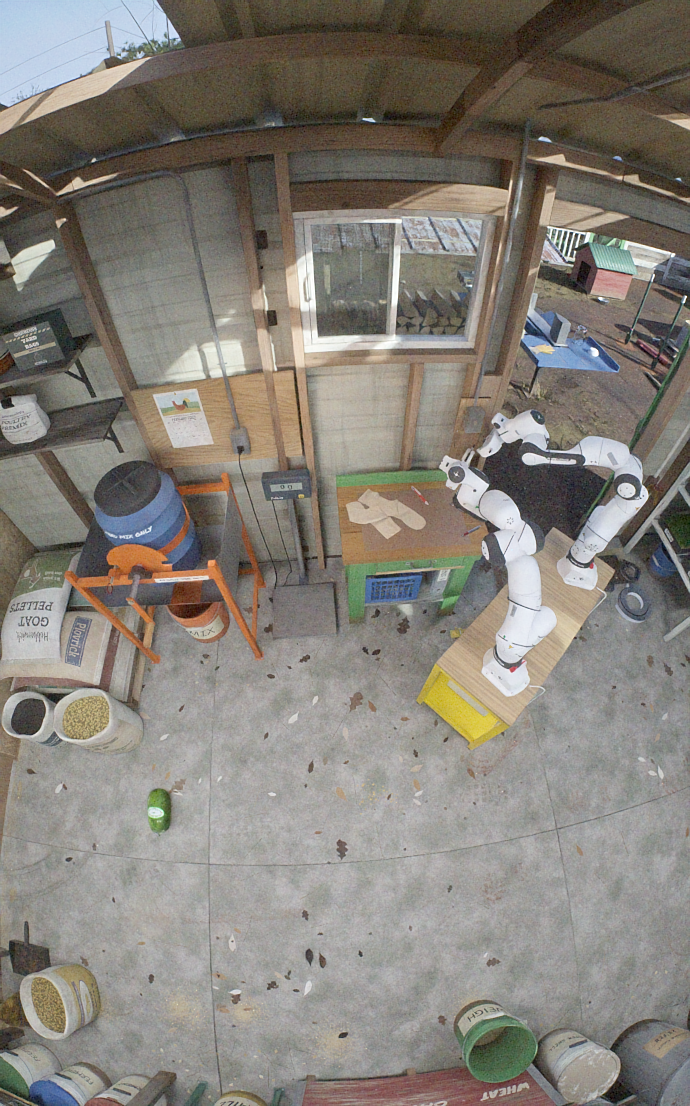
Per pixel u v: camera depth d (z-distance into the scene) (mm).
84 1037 1082
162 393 1566
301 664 2357
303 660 2369
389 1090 923
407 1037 1200
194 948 1469
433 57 498
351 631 2472
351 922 1565
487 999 1286
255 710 2202
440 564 1947
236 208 1096
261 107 809
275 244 1221
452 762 2007
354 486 2070
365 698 2231
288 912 1596
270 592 2643
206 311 1391
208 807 1894
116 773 1977
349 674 2315
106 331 1314
